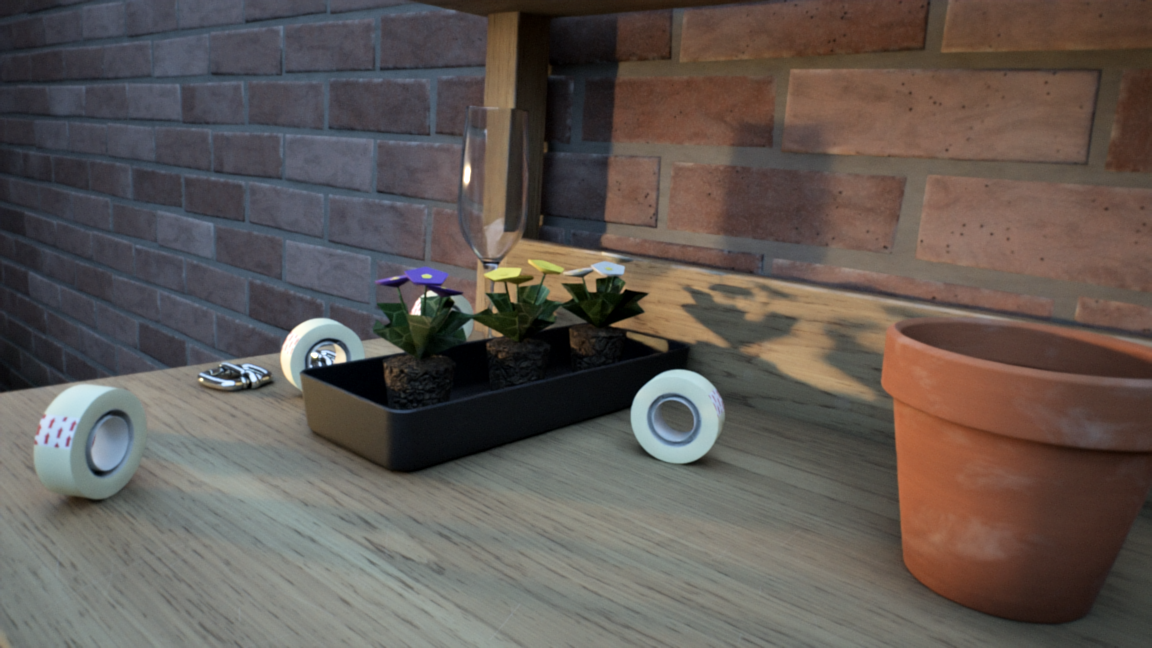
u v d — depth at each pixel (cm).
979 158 58.0
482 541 39.5
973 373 32.9
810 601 35.9
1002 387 32.2
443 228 97.7
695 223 74.3
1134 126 51.8
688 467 50.7
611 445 53.7
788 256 68.7
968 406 33.2
